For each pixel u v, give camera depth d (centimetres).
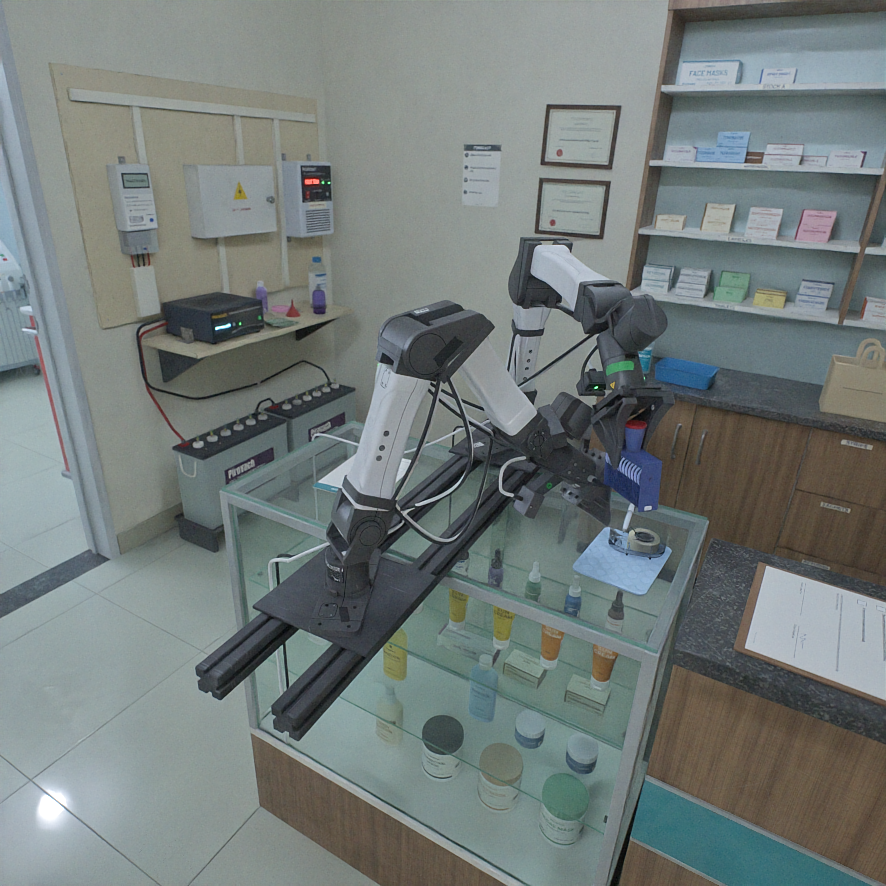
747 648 78.8
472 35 270.8
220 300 266.0
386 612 90.1
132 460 269.7
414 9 279.2
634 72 245.5
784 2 197.3
